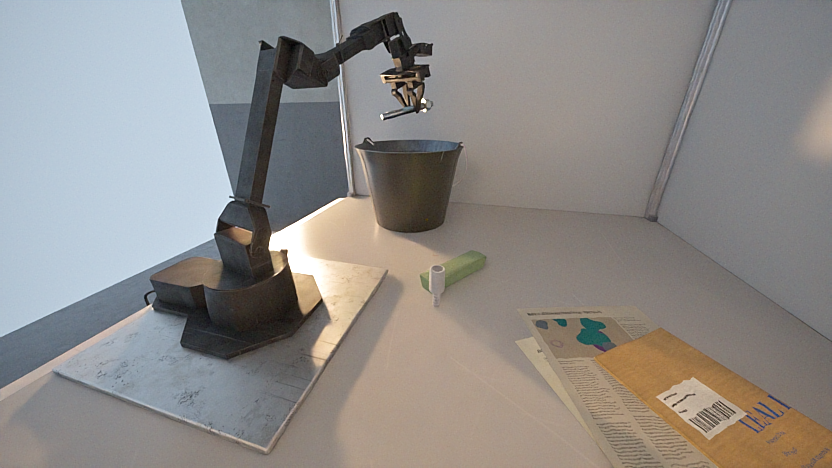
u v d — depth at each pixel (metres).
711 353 0.391
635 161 0.839
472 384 0.350
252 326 0.417
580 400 0.328
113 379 0.348
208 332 0.410
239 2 2.149
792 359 0.381
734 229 0.586
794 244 0.470
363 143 0.849
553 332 0.429
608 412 0.315
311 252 0.682
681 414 0.308
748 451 0.273
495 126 0.909
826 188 0.433
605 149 0.848
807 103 0.472
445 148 0.891
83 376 0.352
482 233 0.780
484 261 0.601
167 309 0.459
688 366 0.366
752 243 0.544
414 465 0.270
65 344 1.524
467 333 0.430
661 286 0.540
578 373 0.362
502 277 0.574
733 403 0.319
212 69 2.428
